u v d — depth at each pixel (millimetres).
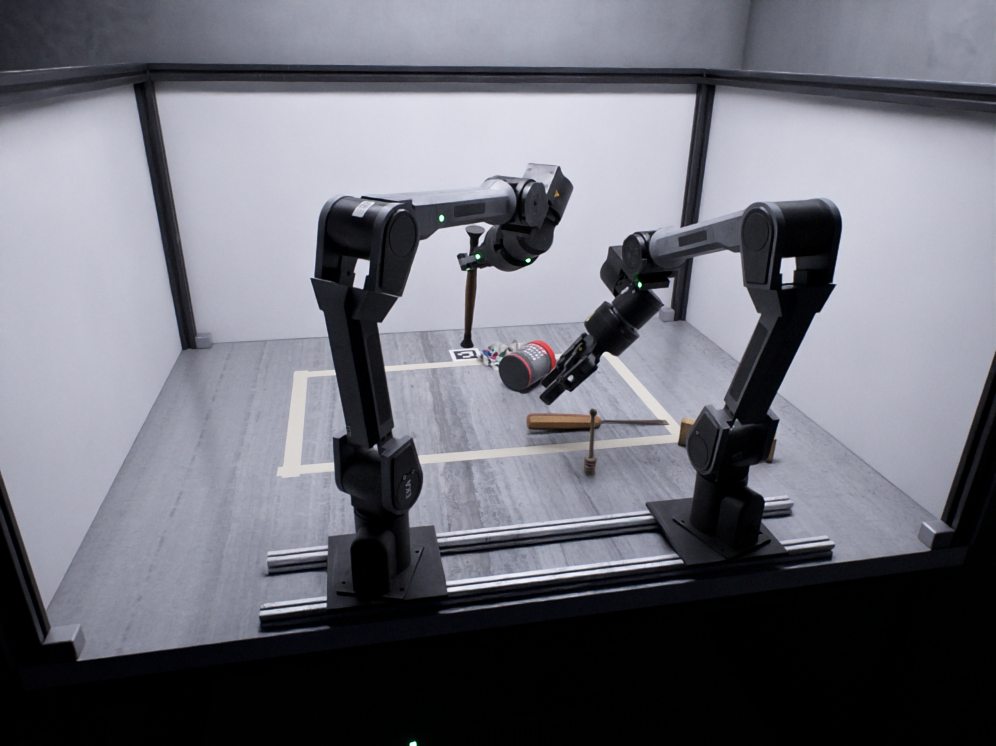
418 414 1301
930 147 992
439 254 1615
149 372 1311
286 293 1584
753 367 805
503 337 1654
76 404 969
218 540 962
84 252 1037
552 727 1389
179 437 1214
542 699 1397
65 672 774
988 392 892
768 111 1364
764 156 1388
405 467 796
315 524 997
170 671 813
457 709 1373
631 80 1510
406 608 844
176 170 1439
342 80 1403
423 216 748
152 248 1389
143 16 1353
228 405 1324
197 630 814
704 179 1629
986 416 906
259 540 963
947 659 1171
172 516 1010
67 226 982
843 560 941
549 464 1150
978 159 918
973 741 1132
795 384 1341
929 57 1115
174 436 1216
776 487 1097
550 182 965
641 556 943
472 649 1511
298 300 1596
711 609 941
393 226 684
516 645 1523
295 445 1193
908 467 1075
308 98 1432
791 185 1310
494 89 1493
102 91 1165
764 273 741
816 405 1283
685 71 1524
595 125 1564
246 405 1325
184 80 1352
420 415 1297
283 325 1613
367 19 1433
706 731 1496
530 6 1485
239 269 1543
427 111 1485
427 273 1628
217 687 1583
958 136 945
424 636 852
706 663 1663
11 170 830
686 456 1178
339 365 739
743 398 831
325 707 1539
